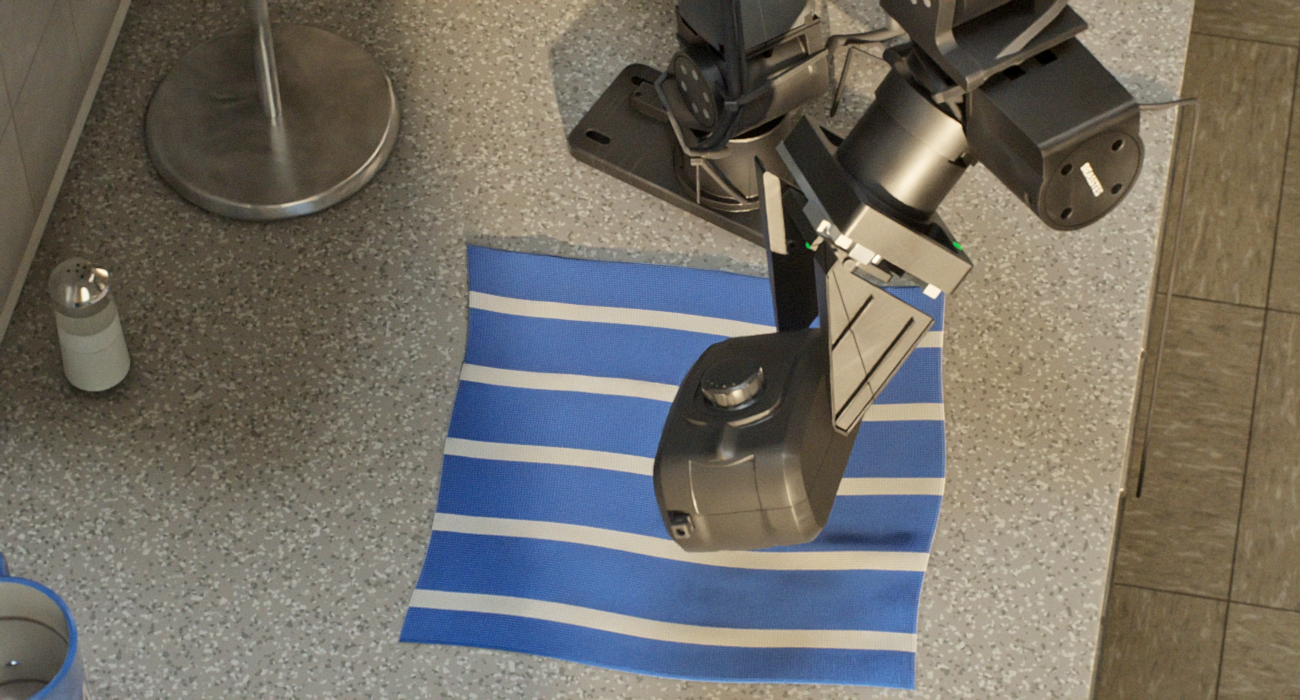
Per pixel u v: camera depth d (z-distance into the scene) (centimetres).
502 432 207.3
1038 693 196.8
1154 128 220.0
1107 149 175.8
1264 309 326.7
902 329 183.5
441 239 215.6
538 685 197.5
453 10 226.3
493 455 206.3
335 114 219.7
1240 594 309.0
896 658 197.9
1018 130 174.7
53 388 209.6
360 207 217.1
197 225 216.5
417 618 199.9
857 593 200.6
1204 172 336.0
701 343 210.8
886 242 180.3
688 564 201.8
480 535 203.2
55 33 214.1
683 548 183.2
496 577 201.5
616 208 216.9
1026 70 177.0
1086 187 176.8
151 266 214.7
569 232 215.8
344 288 213.6
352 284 213.8
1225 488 315.4
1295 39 345.4
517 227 216.1
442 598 200.7
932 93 178.1
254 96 220.5
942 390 208.6
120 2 226.0
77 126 220.5
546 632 199.3
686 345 210.7
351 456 206.5
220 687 197.7
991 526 203.2
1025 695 196.7
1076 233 215.3
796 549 202.2
